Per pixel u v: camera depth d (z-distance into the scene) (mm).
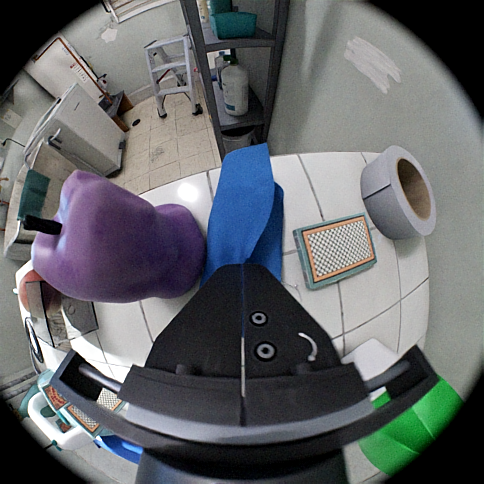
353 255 126
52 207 455
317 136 340
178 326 55
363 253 125
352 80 138
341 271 125
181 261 112
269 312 60
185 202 153
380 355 93
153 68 694
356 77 125
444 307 87
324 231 130
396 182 95
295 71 262
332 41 99
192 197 153
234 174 125
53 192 455
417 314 122
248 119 578
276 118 528
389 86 82
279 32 167
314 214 145
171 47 716
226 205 128
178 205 135
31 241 368
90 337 145
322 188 147
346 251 127
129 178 1159
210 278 85
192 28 139
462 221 58
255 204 119
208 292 74
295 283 140
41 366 144
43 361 143
